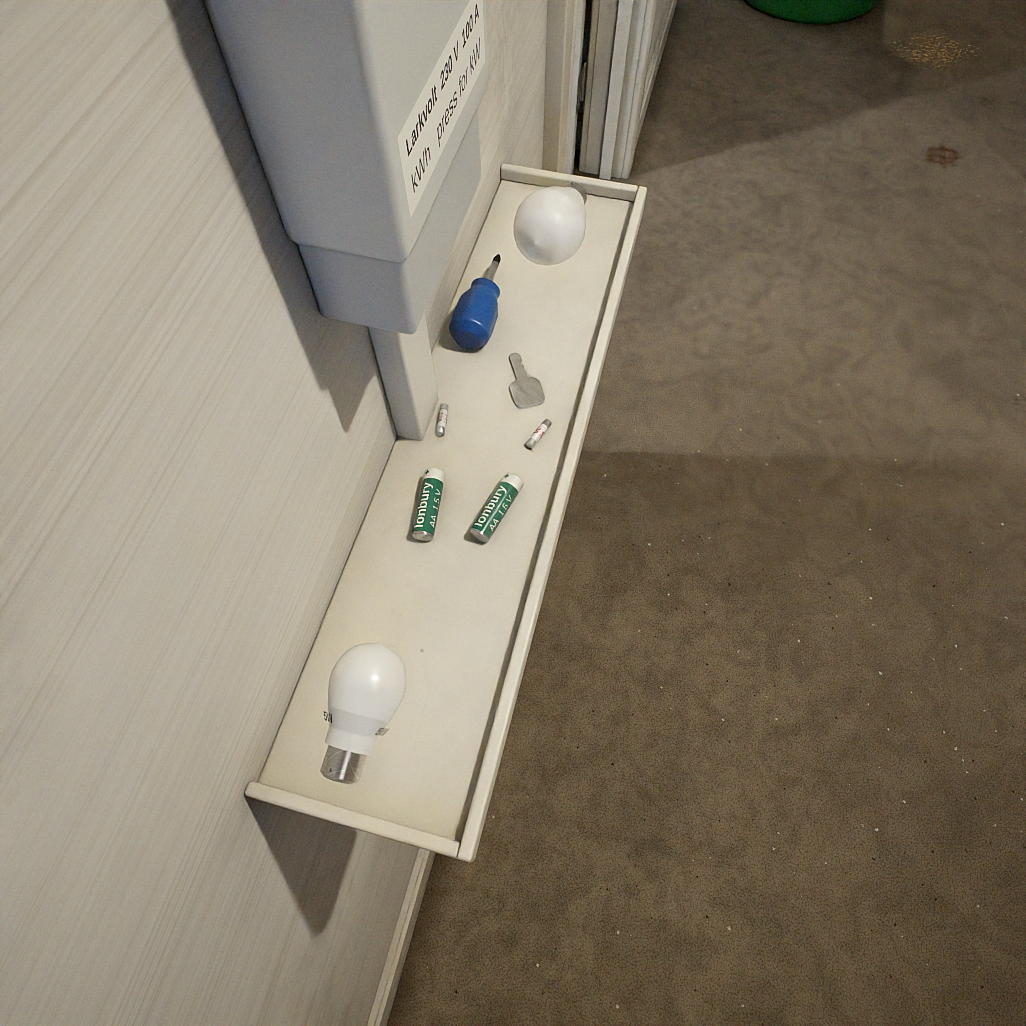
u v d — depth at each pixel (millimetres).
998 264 1734
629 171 1876
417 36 254
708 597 1343
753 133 1971
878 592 1345
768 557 1380
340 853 623
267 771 406
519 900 1114
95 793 261
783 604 1335
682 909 1106
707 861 1137
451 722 418
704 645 1300
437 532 475
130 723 273
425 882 1105
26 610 209
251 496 325
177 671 297
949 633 1307
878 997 1052
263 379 312
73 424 211
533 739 1226
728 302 1684
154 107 214
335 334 374
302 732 416
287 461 352
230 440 297
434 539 473
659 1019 1042
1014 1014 1041
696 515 1424
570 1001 1053
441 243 351
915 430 1513
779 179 1883
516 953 1081
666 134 1972
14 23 165
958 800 1175
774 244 1772
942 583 1352
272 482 342
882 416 1530
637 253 1761
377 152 252
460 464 500
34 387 194
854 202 1839
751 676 1273
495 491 476
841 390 1563
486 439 509
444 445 507
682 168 1906
